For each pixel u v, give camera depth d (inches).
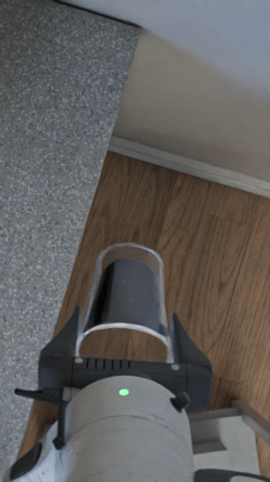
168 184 78.96
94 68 42.90
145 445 21.08
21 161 42.57
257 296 79.05
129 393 22.63
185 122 62.54
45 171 42.62
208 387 26.03
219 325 78.79
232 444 72.62
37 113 42.69
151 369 25.77
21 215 42.49
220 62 45.41
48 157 42.65
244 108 53.56
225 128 60.71
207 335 78.70
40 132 42.66
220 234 79.06
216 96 52.60
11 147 42.57
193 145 70.44
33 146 42.63
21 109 42.65
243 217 79.21
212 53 44.26
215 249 78.99
